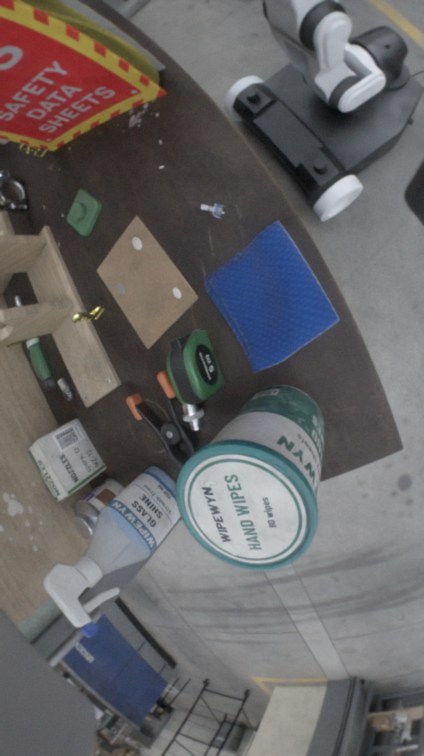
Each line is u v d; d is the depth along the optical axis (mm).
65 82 254
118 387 497
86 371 508
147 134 357
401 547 1122
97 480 597
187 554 1795
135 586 2234
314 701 1500
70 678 1795
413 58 560
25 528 462
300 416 293
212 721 2763
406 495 1072
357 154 733
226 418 417
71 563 499
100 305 472
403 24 491
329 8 269
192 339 361
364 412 326
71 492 487
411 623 1150
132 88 299
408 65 589
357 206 916
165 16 935
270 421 267
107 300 463
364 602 1280
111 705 1699
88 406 530
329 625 1429
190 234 372
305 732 1238
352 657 1405
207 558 1722
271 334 347
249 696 2108
